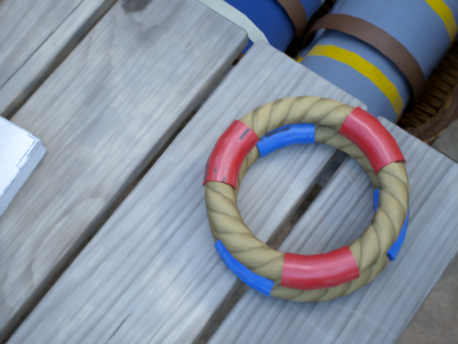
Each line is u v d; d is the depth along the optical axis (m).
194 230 0.548
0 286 0.540
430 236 0.540
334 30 0.936
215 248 0.532
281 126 0.541
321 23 0.935
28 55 0.599
